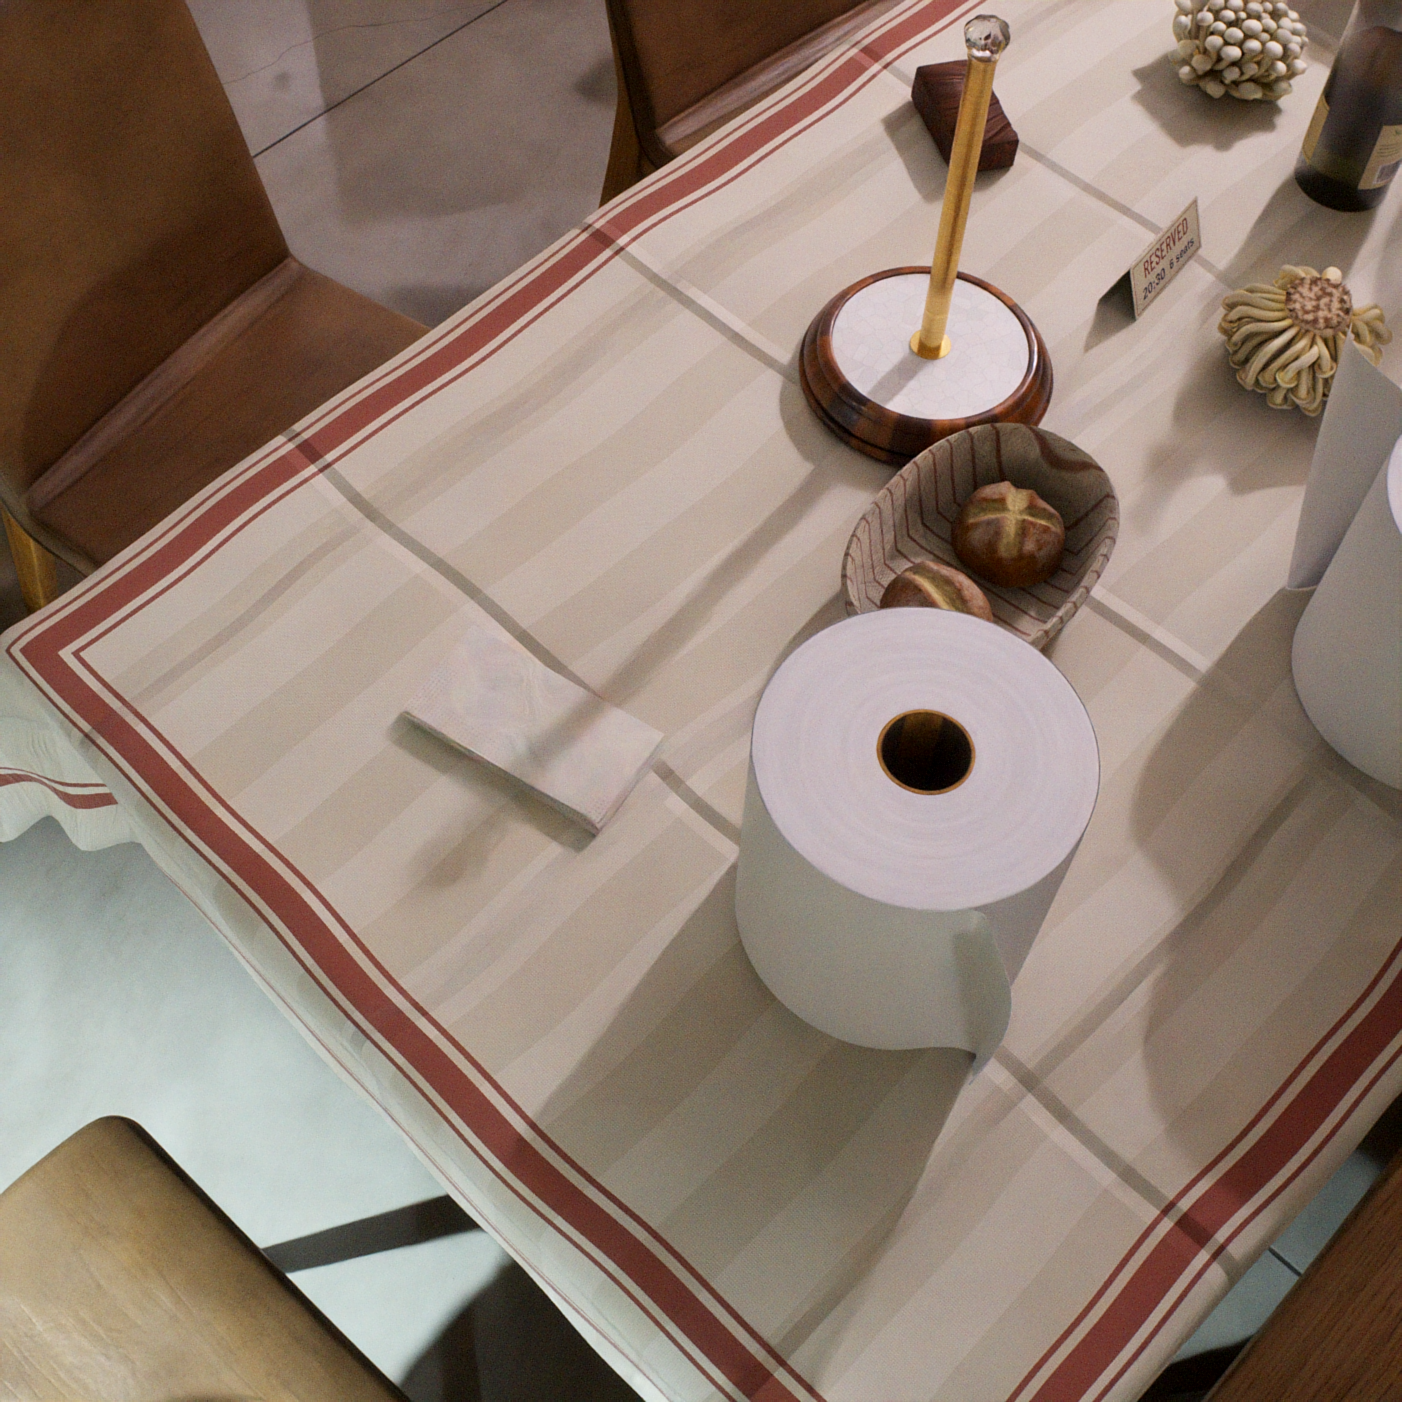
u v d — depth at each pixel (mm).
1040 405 1371
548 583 1323
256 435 1796
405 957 1172
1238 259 1473
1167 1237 1057
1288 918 1164
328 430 1402
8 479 1734
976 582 1302
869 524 1259
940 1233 1067
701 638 1294
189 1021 1952
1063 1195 1075
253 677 1290
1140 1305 1035
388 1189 1848
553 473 1376
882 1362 1028
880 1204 1078
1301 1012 1129
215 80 1755
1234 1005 1134
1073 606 1214
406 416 1410
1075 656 1275
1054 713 1018
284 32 2812
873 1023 1097
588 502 1361
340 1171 1859
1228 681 1260
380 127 2684
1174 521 1334
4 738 1346
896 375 1371
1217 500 1343
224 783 1244
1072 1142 1093
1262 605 1293
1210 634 1281
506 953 1173
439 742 1257
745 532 1341
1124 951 1157
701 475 1371
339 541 1350
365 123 2690
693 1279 1055
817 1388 1020
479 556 1338
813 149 1554
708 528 1344
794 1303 1048
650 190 1527
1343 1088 1097
